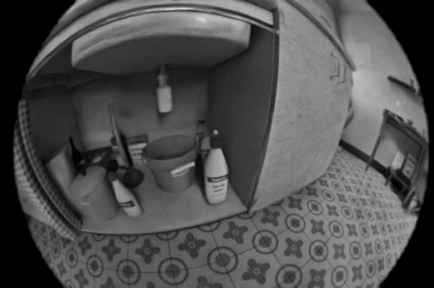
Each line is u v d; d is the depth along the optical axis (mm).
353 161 988
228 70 426
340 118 430
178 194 503
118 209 358
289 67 214
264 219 513
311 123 334
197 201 477
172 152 630
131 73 374
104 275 145
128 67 278
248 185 418
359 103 913
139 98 579
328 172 828
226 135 553
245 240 422
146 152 486
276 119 270
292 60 207
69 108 330
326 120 370
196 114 760
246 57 300
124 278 184
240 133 425
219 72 515
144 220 359
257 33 222
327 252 283
